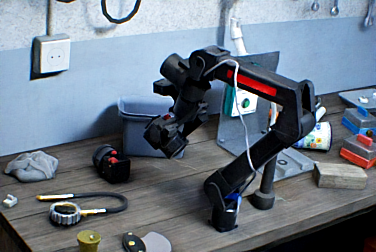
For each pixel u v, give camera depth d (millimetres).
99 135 2020
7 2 1643
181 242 1585
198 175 1881
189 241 1593
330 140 2073
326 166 1931
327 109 2446
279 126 1443
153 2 1923
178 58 1580
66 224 1572
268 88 1448
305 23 2354
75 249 1503
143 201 1723
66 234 1549
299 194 1862
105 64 1919
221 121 2040
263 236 1673
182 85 1565
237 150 2037
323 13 2389
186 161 1945
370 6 2455
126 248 1518
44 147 1907
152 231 1609
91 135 2001
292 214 1763
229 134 2086
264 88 1453
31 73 1781
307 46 2414
